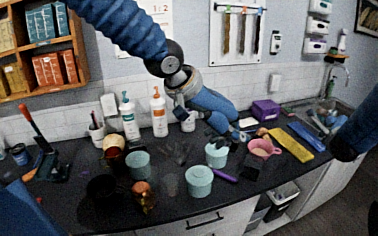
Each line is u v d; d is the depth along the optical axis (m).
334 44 1.291
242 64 1.103
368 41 1.454
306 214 1.366
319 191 1.074
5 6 0.464
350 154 0.306
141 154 0.737
